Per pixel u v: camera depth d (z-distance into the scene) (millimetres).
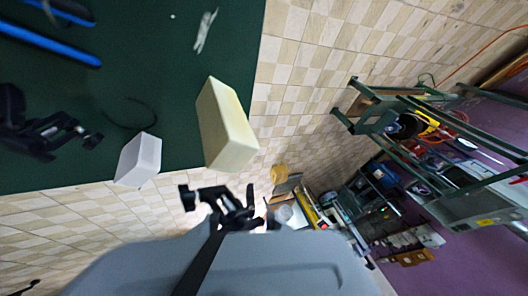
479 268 2951
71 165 402
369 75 1653
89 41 266
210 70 347
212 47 320
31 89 288
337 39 1242
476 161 2705
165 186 1766
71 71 285
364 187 4460
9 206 1331
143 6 257
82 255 2181
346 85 1634
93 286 102
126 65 298
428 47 1680
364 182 3909
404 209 3392
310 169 2871
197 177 1851
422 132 1739
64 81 291
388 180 3408
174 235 2800
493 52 2175
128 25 266
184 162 520
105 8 249
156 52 298
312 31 1131
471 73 2367
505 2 1643
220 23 299
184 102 378
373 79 1719
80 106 322
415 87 1922
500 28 1885
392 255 3889
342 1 1075
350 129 1672
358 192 4329
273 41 1081
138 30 272
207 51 321
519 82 2424
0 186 391
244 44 335
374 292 109
